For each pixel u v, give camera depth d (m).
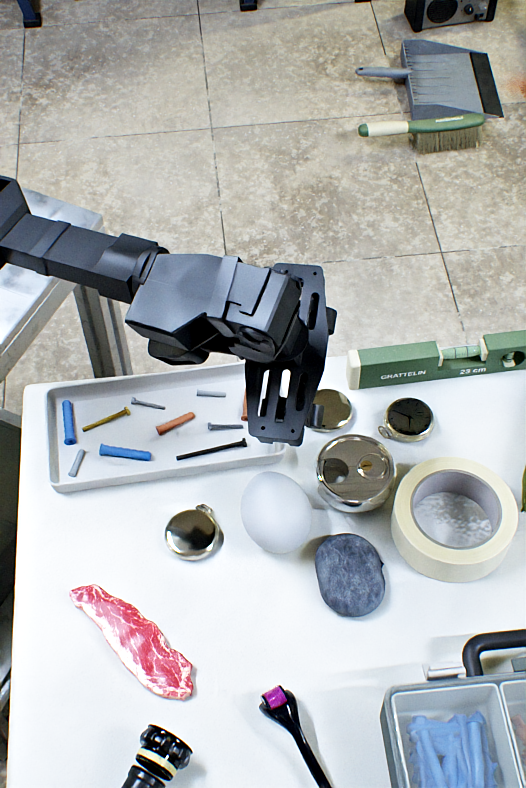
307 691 0.856
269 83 2.457
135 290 0.758
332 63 2.497
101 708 0.851
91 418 1.019
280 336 0.731
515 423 1.010
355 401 1.030
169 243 2.152
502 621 0.889
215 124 2.373
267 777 0.816
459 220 2.173
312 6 2.637
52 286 1.140
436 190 2.228
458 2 2.514
